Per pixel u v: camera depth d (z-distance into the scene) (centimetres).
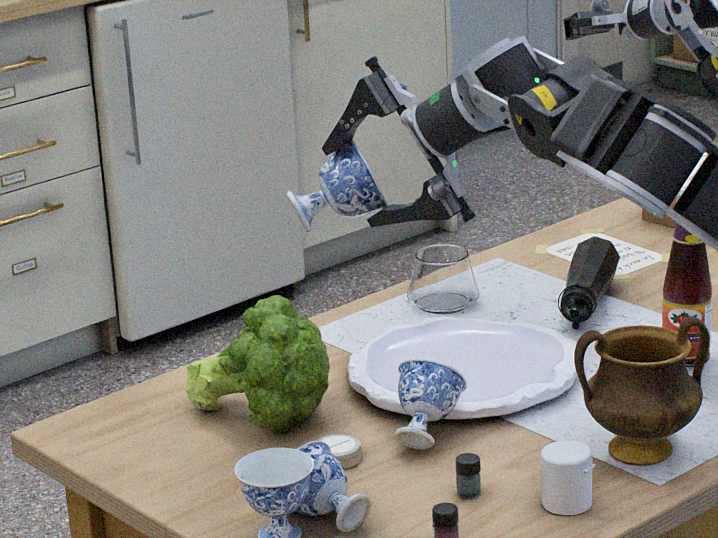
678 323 218.2
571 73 161.5
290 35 453.2
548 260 254.8
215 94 437.3
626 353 201.2
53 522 368.8
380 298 245.1
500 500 192.7
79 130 419.1
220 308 455.3
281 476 188.4
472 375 218.7
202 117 436.4
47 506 375.1
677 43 619.3
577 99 157.8
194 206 441.6
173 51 426.0
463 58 575.4
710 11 200.6
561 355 220.2
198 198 441.8
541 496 193.0
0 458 396.0
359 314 240.2
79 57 414.2
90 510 212.7
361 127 476.7
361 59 470.8
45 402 420.9
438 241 503.7
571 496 188.1
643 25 207.7
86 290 431.7
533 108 159.6
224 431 210.8
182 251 442.6
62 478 206.2
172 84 428.2
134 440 209.8
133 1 415.4
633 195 150.5
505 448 203.5
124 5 413.9
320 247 486.0
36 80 408.2
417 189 496.0
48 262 422.6
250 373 204.1
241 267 456.3
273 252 462.1
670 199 151.8
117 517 198.9
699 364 198.2
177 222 439.4
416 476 198.5
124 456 206.2
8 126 406.4
